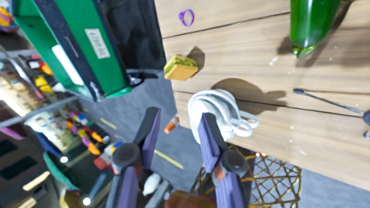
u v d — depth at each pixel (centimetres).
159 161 322.6
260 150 27.5
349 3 12.3
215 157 7.3
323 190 101.3
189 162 221.2
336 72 15.1
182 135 188.0
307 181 105.6
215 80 25.3
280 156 25.4
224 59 22.1
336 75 15.2
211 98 20.1
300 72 17.0
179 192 53.5
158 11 24.9
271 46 17.4
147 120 8.7
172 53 28.2
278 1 14.9
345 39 13.5
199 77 27.2
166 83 148.7
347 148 18.2
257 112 23.5
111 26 155.1
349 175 19.8
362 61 13.6
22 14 112.3
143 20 121.1
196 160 202.2
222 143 7.8
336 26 13.4
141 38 135.1
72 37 76.0
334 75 15.3
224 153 7.1
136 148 6.6
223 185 6.4
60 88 383.9
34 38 123.2
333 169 20.8
